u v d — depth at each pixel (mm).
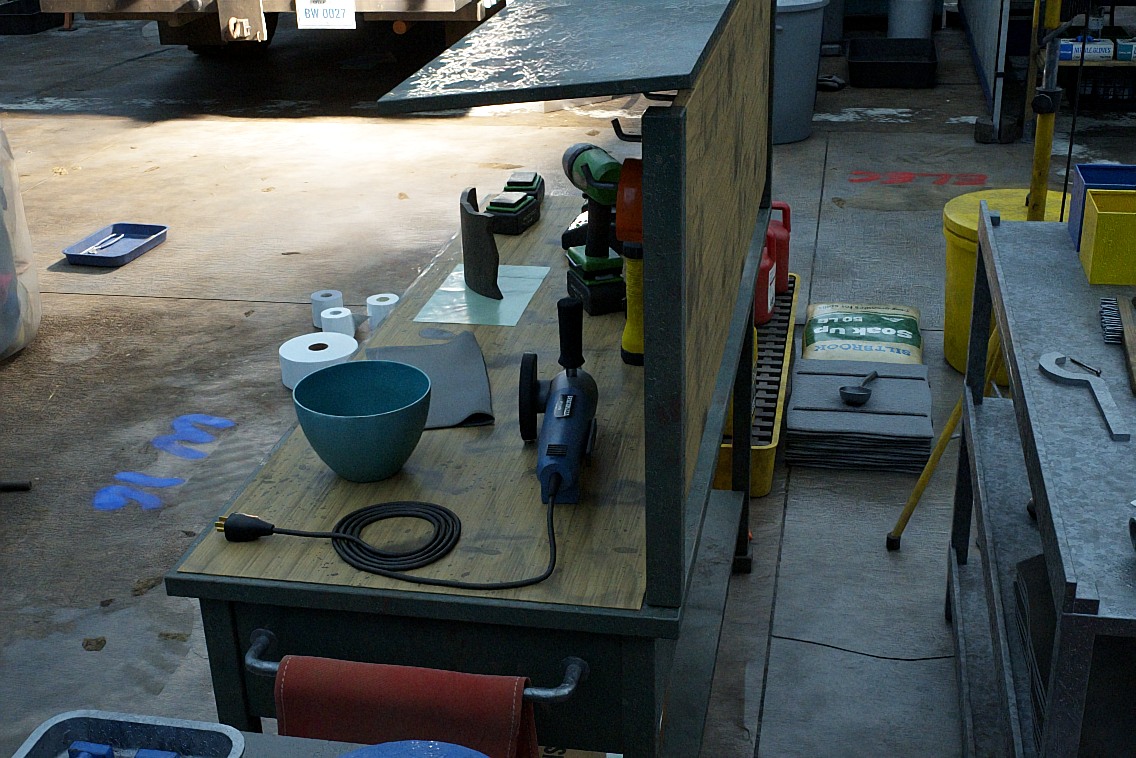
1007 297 2279
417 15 7591
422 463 1944
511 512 1812
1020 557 2351
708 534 3063
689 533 1753
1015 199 4306
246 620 1738
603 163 2313
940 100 7522
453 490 1871
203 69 8913
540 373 2211
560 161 6650
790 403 3883
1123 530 1682
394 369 1963
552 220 2924
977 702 2613
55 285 5296
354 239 5680
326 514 1822
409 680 1605
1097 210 2395
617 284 2434
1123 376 2083
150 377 4474
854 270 5163
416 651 1706
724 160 1960
